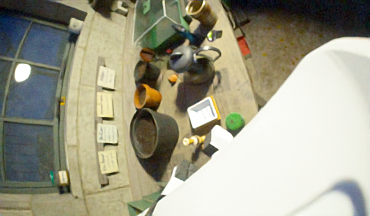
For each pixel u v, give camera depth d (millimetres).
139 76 793
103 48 712
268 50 1221
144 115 681
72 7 569
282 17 1126
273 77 1181
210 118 546
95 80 630
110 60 736
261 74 1254
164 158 727
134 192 608
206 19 577
